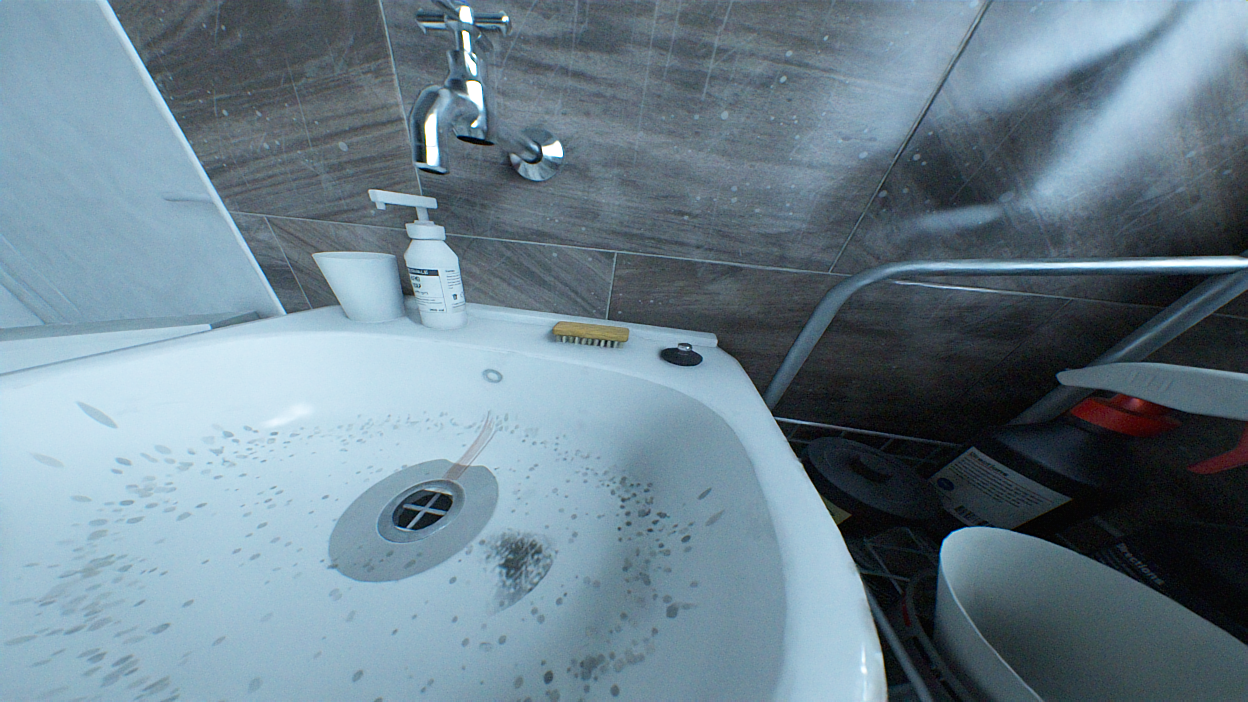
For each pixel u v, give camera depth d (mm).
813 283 340
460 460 308
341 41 283
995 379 371
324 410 335
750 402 254
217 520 228
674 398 272
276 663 159
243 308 699
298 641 169
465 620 186
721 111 269
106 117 494
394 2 262
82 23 423
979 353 356
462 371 330
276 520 234
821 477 244
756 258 335
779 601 120
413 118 165
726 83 258
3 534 177
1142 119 233
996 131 249
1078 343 333
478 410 349
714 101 266
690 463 258
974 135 252
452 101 174
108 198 584
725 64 252
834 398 425
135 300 743
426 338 321
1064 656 149
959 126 251
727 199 307
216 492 247
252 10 280
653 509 259
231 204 398
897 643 144
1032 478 220
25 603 163
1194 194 252
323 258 296
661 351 347
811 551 134
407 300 417
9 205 633
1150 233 271
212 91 324
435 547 226
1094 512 204
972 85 237
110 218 611
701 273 354
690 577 189
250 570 201
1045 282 305
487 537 237
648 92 269
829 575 124
